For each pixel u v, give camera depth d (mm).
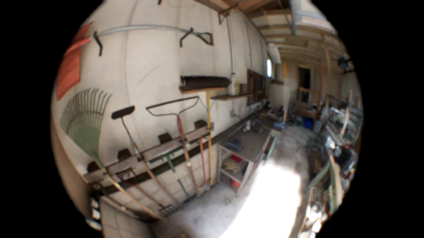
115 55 252
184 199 895
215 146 997
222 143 1014
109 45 183
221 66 877
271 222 447
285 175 1118
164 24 364
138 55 364
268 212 625
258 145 903
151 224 510
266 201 813
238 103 1306
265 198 869
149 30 323
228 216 748
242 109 1451
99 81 233
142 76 437
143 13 204
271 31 1302
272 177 1196
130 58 336
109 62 241
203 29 582
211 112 955
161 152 560
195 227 607
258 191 1031
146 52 392
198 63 687
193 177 814
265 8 650
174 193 750
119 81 339
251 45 1254
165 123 643
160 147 550
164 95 583
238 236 414
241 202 928
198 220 716
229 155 1347
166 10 293
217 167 1193
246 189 1128
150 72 465
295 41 1095
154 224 528
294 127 2721
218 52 792
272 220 471
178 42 505
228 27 729
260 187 1090
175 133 725
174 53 524
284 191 832
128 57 323
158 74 507
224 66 907
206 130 819
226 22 710
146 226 412
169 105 630
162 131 640
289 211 453
